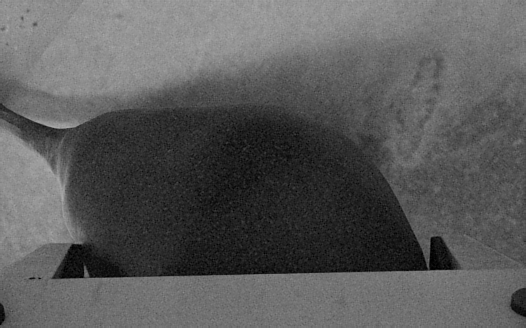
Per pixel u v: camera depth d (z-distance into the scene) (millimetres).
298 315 140
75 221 212
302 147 195
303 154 194
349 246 190
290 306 143
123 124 214
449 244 206
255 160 192
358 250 191
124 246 195
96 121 220
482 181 244
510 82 239
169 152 200
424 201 246
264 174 190
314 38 239
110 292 147
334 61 240
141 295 146
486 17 236
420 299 144
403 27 238
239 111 204
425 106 241
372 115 242
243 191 188
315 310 142
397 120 242
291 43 240
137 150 205
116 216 199
